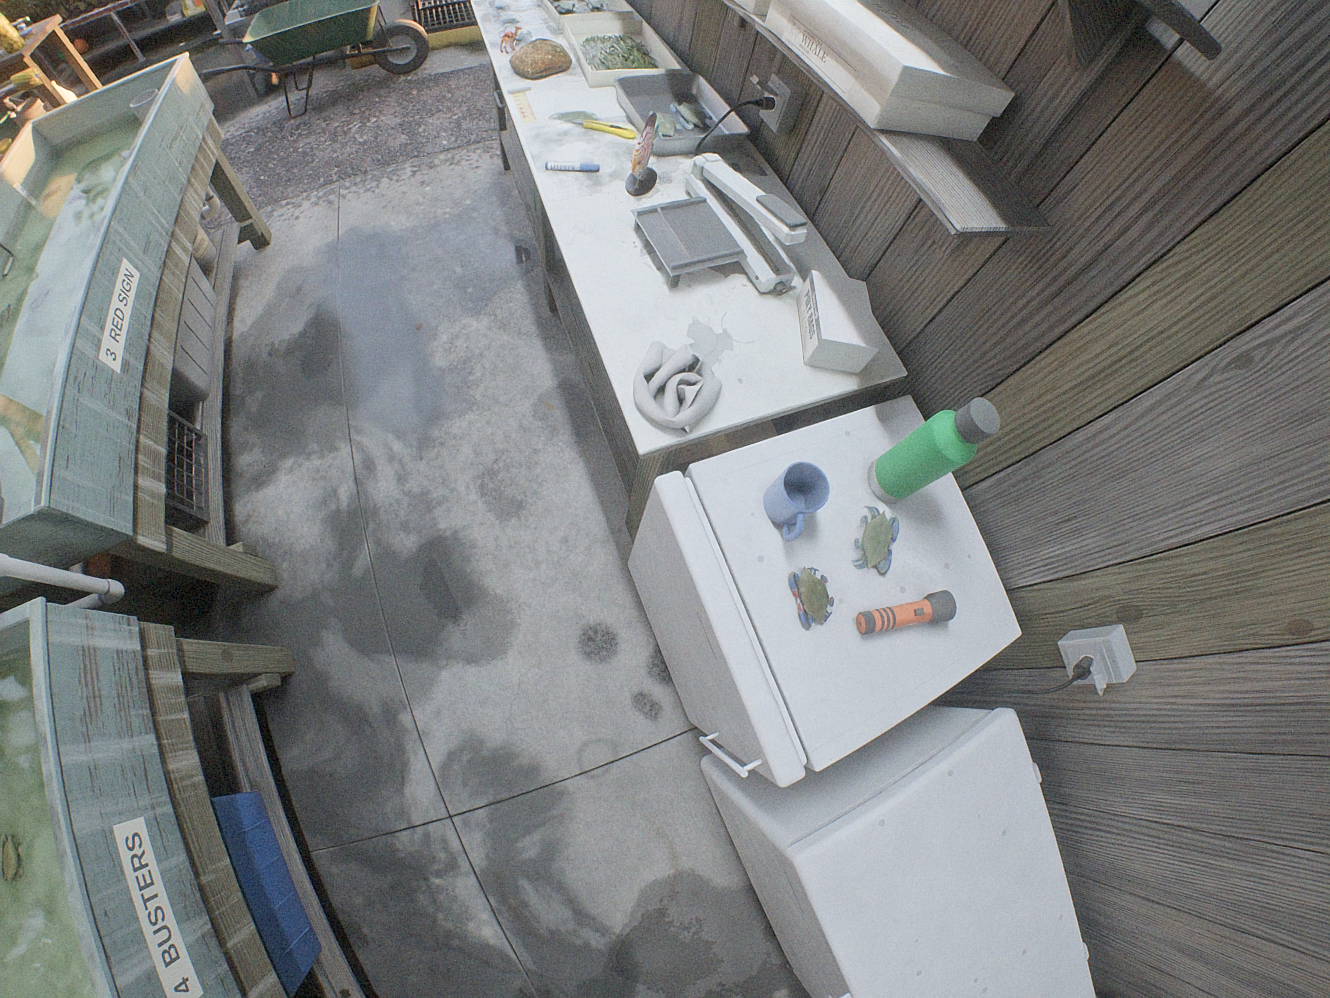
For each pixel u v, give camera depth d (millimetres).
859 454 888
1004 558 877
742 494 821
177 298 993
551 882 1216
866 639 774
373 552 1456
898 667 766
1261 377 360
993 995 568
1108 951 658
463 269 1873
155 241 860
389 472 1551
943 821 685
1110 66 379
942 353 884
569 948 1144
